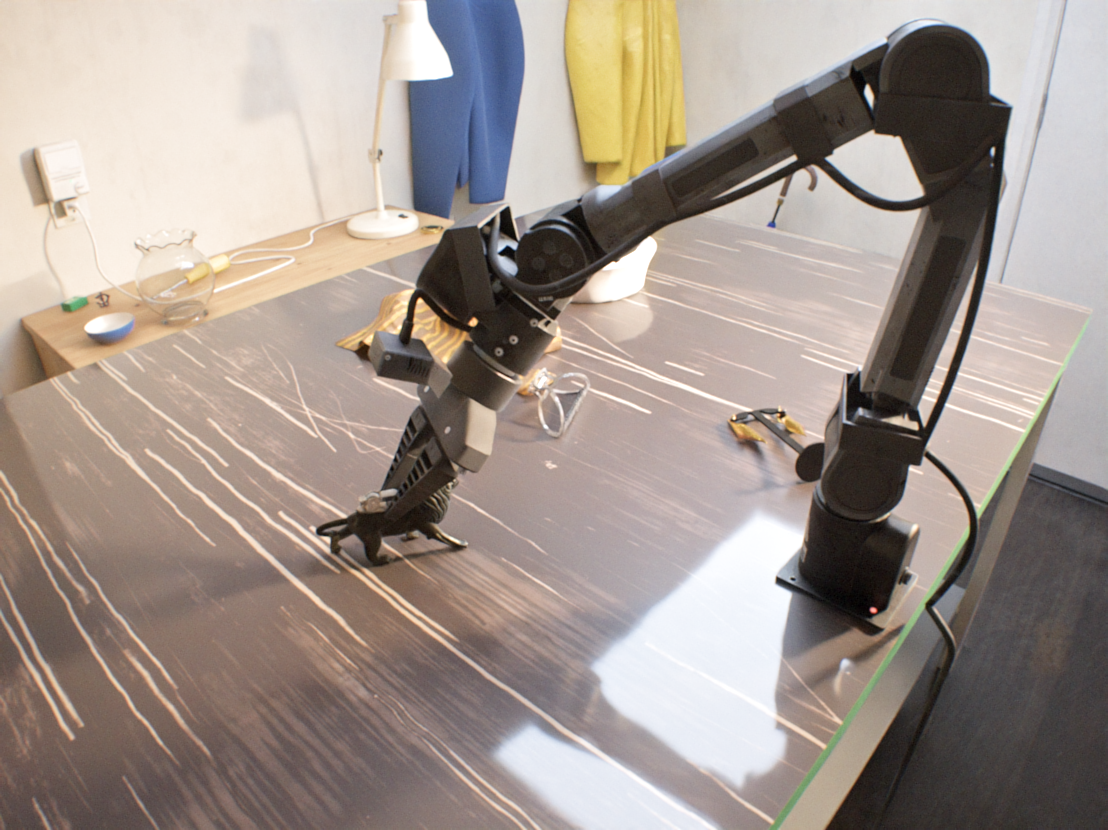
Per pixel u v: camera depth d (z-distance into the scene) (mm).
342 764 498
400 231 1682
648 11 2202
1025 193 1932
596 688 554
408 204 1974
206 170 1535
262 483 776
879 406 542
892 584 592
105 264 1441
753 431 831
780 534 701
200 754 500
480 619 614
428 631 603
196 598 632
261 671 566
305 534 706
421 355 586
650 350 1031
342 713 534
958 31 393
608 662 575
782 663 571
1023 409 892
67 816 453
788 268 1304
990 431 850
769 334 1074
